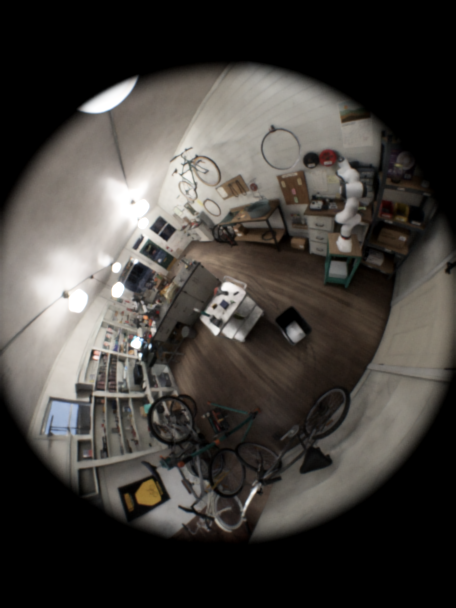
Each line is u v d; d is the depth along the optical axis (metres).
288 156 0.703
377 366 0.514
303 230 1.768
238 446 0.871
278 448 0.810
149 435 1.183
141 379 2.035
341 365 0.911
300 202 1.267
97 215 0.894
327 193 0.839
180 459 0.448
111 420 0.959
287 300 1.739
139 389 1.981
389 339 0.508
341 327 1.080
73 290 1.215
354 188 0.297
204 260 3.999
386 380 0.325
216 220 3.410
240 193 1.825
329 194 0.830
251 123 0.453
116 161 0.449
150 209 3.872
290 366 1.330
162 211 4.493
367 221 0.527
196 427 1.605
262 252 2.473
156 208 4.236
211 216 3.316
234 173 1.401
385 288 0.734
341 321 1.104
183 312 2.546
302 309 1.533
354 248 0.717
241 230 2.680
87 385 1.033
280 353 1.495
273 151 0.732
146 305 2.293
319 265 1.554
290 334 1.514
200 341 2.556
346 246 0.743
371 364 0.626
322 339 1.201
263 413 1.214
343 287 1.203
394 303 0.576
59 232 0.402
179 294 2.298
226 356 2.014
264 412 1.215
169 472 0.678
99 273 2.518
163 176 1.932
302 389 1.092
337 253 0.843
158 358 2.675
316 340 1.250
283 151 0.669
